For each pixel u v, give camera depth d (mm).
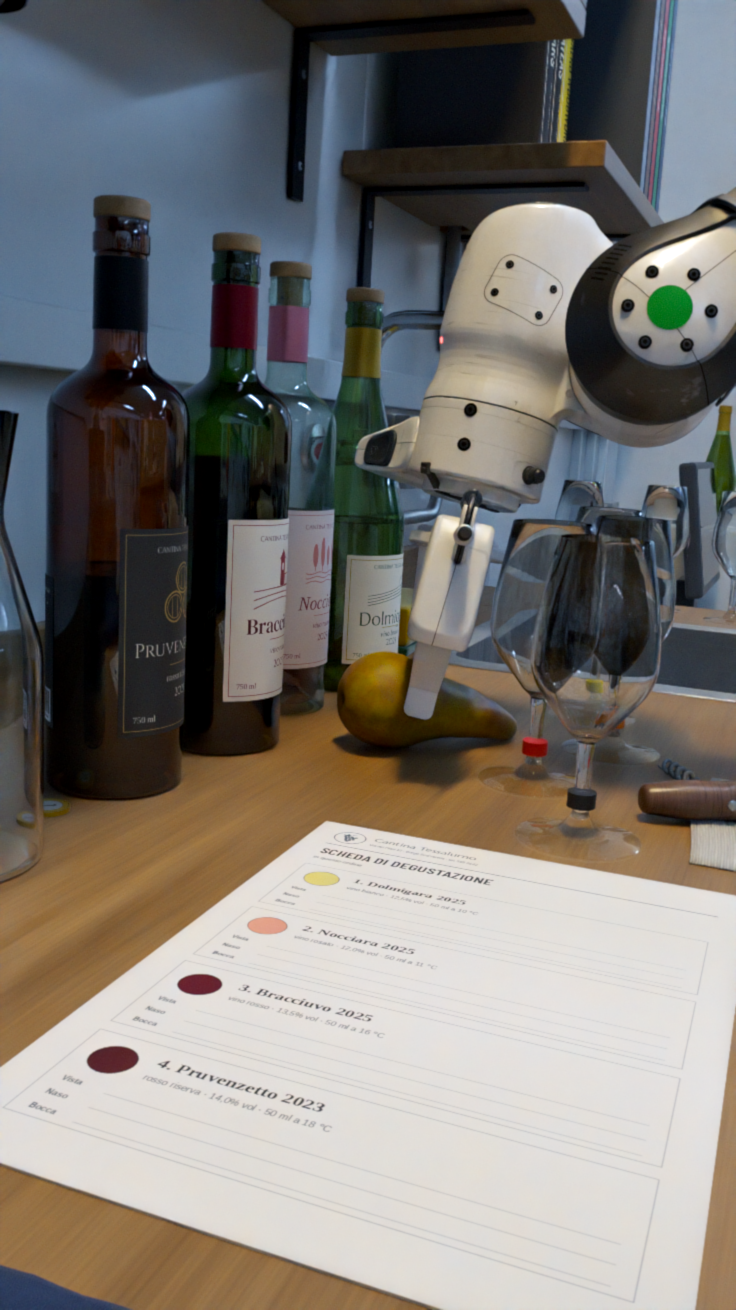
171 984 408
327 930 460
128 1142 317
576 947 457
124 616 585
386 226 1284
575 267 685
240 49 945
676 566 2474
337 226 1163
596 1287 272
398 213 1313
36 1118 326
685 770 689
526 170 1088
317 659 806
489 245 686
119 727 596
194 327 932
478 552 632
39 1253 274
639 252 589
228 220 961
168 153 866
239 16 937
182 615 615
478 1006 405
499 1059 371
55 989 402
